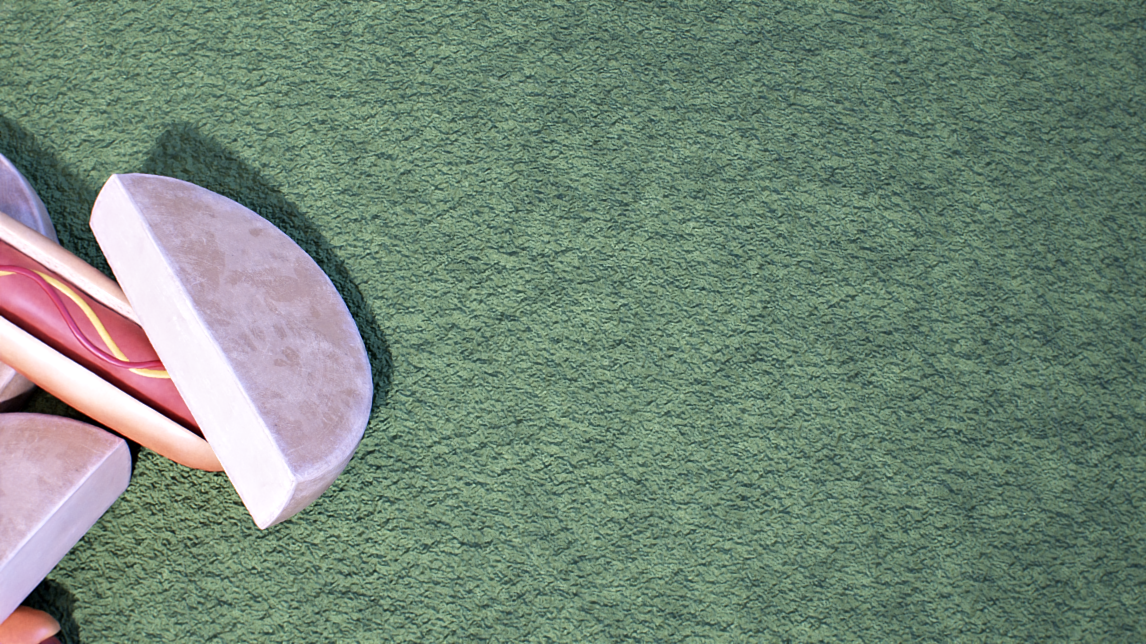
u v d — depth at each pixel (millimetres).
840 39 678
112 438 599
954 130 662
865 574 600
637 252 647
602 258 647
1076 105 665
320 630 598
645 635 594
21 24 693
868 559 602
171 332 584
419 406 628
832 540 605
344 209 657
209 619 601
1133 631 588
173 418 600
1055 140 660
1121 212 648
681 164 660
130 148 670
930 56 675
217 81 680
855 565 601
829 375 627
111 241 603
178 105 676
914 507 608
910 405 622
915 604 595
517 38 683
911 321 634
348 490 617
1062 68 671
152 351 599
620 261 646
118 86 681
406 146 666
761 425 621
